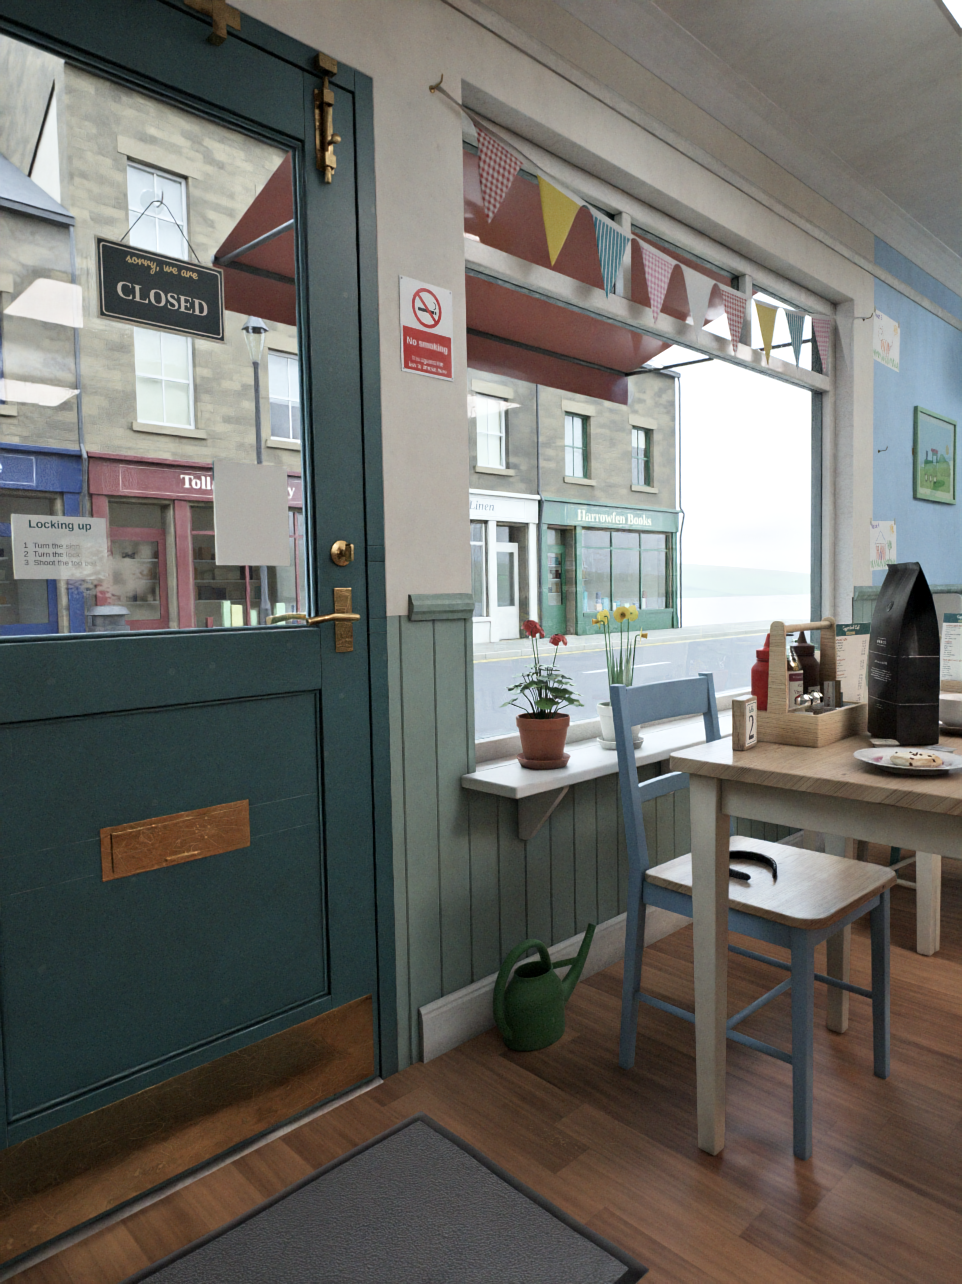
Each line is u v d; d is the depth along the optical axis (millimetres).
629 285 2417
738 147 2680
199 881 1494
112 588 1381
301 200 1593
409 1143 1562
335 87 1630
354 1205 1406
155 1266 1284
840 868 1737
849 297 3307
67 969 1342
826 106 2676
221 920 1526
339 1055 1701
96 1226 1372
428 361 1805
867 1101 1670
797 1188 1432
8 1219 1280
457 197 1853
